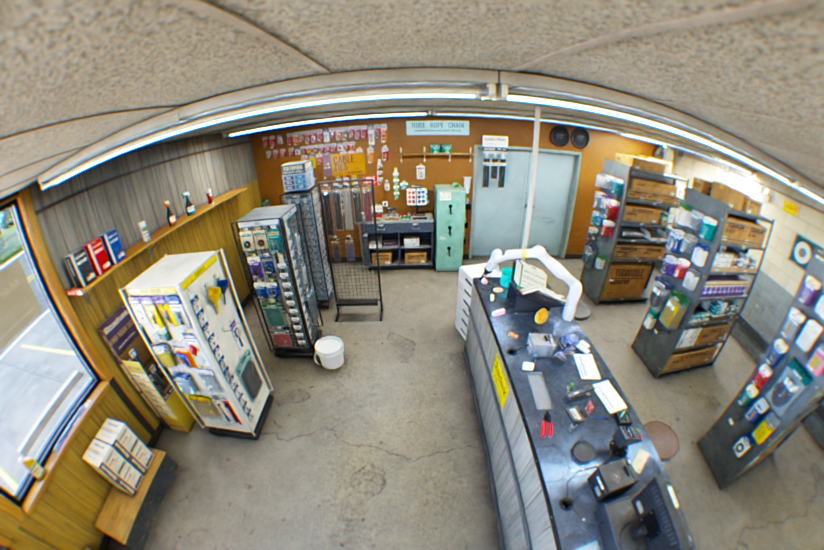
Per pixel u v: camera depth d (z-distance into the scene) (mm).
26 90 168
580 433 1383
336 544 1716
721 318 2255
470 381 3047
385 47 585
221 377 2002
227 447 2414
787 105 187
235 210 4236
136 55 286
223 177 3836
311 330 3707
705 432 1924
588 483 1126
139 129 920
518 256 2178
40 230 1258
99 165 1760
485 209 5187
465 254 5541
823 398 826
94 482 1456
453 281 4892
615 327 3591
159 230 2594
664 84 507
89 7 110
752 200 1531
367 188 3313
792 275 1745
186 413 2516
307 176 3443
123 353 2110
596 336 3480
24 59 110
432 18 388
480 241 5515
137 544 1348
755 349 2443
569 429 1403
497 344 2131
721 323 2365
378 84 887
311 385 3116
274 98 942
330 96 909
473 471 2192
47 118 323
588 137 4205
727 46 158
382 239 5435
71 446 1351
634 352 3134
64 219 1482
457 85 928
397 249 5528
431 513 1913
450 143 4515
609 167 3413
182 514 1769
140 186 2319
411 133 4457
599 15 256
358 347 3627
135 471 1719
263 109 932
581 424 1431
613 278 3847
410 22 411
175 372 2042
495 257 2219
